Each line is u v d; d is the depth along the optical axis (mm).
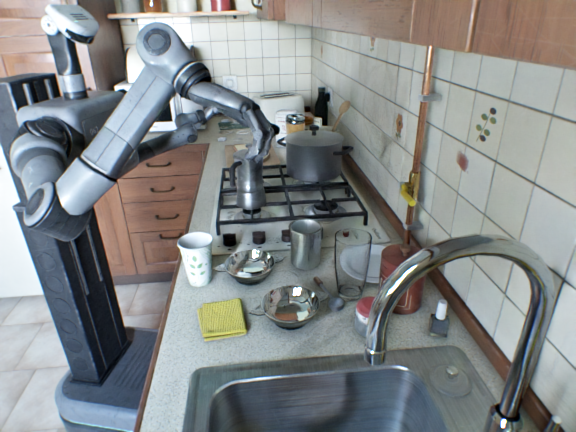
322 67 2151
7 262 2213
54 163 831
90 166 704
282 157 1794
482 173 724
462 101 777
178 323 839
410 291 816
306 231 1029
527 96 597
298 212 1277
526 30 129
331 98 1941
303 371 715
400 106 1102
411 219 989
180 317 856
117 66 2234
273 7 1365
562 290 552
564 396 561
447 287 870
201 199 1405
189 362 744
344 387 727
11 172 1154
